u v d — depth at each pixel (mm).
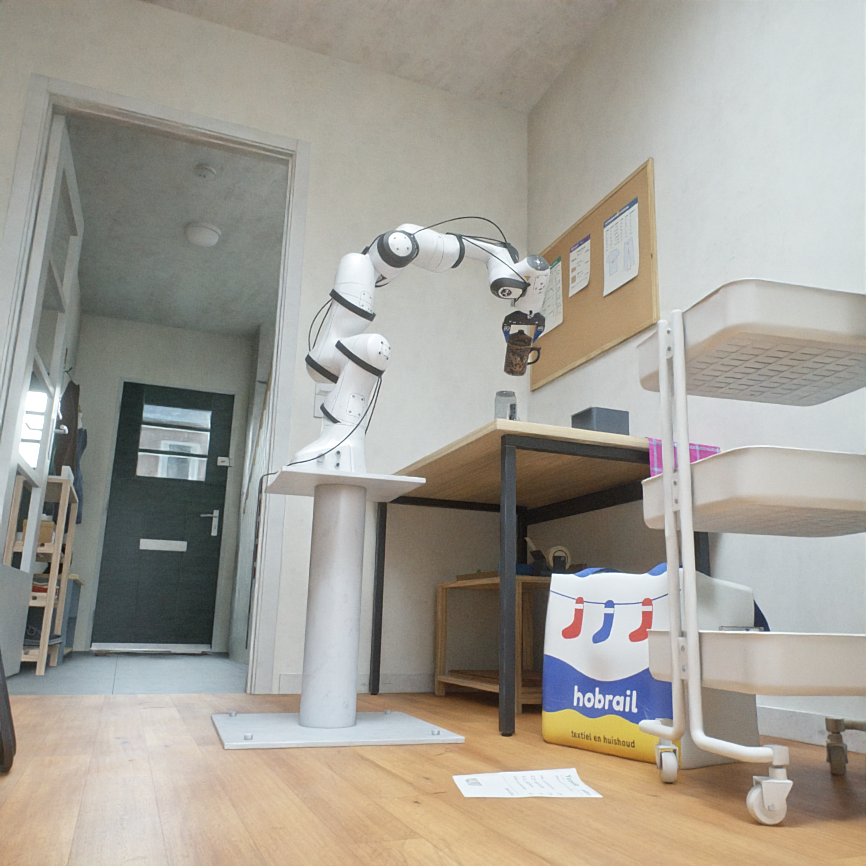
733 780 1322
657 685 1490
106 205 4519
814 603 1817
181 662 4462
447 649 2945
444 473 2472
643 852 883
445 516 3054
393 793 1159
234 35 3138
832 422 1826
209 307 5963
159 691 2675
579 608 1718
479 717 2140
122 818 978
